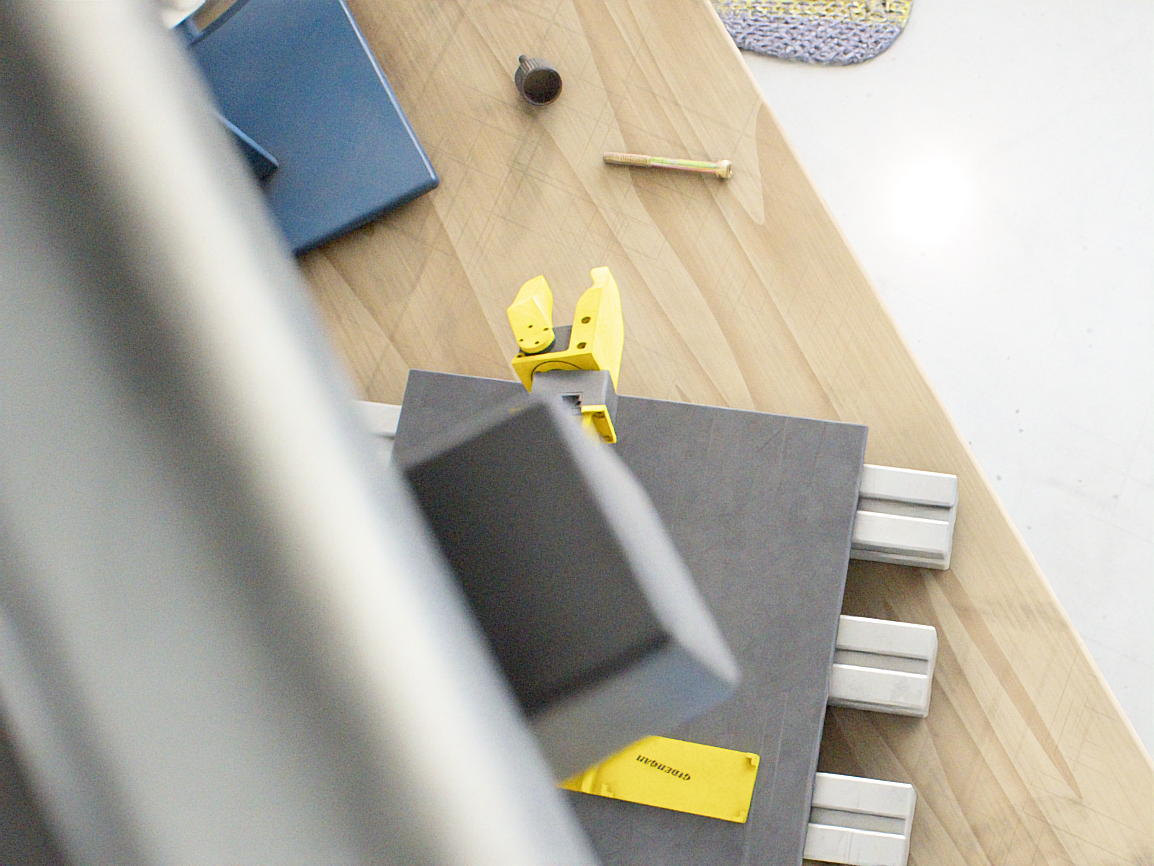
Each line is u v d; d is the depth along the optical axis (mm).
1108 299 1735
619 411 742
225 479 91
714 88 827
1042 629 765
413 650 94
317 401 99
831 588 723
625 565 117
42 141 95
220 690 87
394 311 804
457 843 89
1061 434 1703
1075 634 765
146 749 87
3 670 92
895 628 725
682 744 706
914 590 770
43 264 93
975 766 752
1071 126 1779
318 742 88
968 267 1745
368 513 97
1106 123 1779
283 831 86
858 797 709
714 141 821
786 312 801
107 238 95
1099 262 1744
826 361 795
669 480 735
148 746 87
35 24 99
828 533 729
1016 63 1796
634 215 813
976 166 1770
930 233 1754
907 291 1740
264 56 817
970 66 1796
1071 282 1739
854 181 1768
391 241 812
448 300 804
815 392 792
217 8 741
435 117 826
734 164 818
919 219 1757
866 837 705
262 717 87
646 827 701
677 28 835
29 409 90
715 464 736
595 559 117
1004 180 1766
